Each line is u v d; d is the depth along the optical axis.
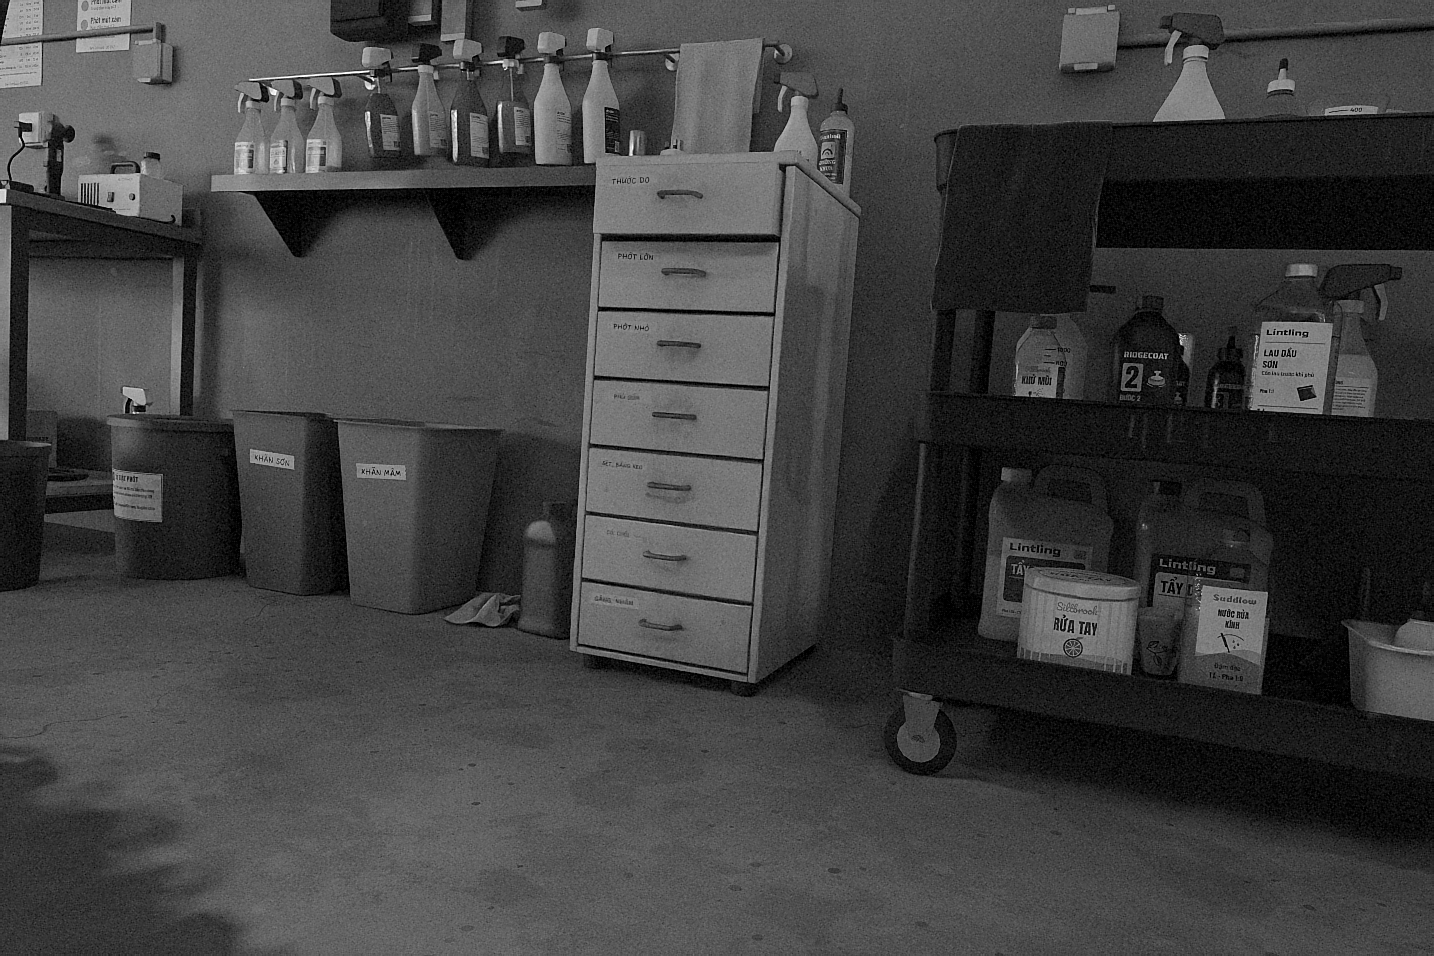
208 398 2.685
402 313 2.435
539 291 2.289
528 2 2.181
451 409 2.395
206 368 2.683
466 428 2.129
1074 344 1.464
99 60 2.776
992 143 1.240
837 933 0.930
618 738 1.423
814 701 1.676
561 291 2.267
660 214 1.631
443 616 2.103
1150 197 1.263
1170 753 1.536
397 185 2.216
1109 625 1.291
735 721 1.538
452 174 2.160
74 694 1.442
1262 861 1.160
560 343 2.275
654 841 1.097
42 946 0.818
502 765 1.288
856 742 1.480
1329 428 1.131
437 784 1.211
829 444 1.920
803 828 1.160
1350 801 1.381
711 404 1.652
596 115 2.093
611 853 1.060
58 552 2.499
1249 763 1.515
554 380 2.285
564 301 2.266
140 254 2.663
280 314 2.578
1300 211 1.280
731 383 1.637
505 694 1.591
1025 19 1.871
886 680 1.845
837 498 2.051
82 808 1.076
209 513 2.292
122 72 2.746
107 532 2.847
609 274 1.710
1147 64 1.798
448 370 2.393
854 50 1.993
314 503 2.168
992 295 1.252
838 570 2.057
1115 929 0.975
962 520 1.697
